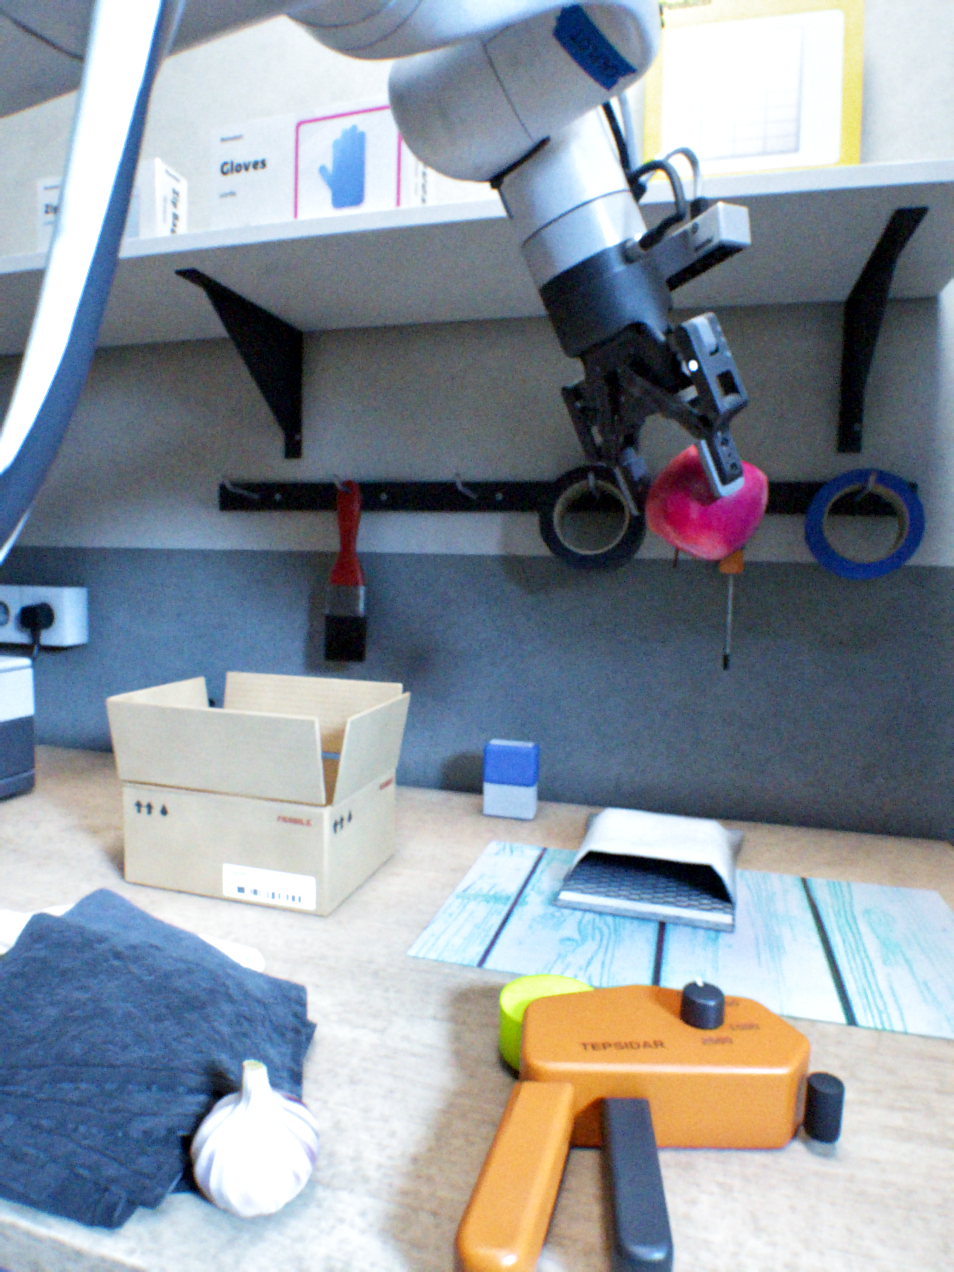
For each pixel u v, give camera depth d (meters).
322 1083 0.426
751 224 0.645
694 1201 0.349
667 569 0.898
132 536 1.093
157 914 0.623
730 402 0.448
